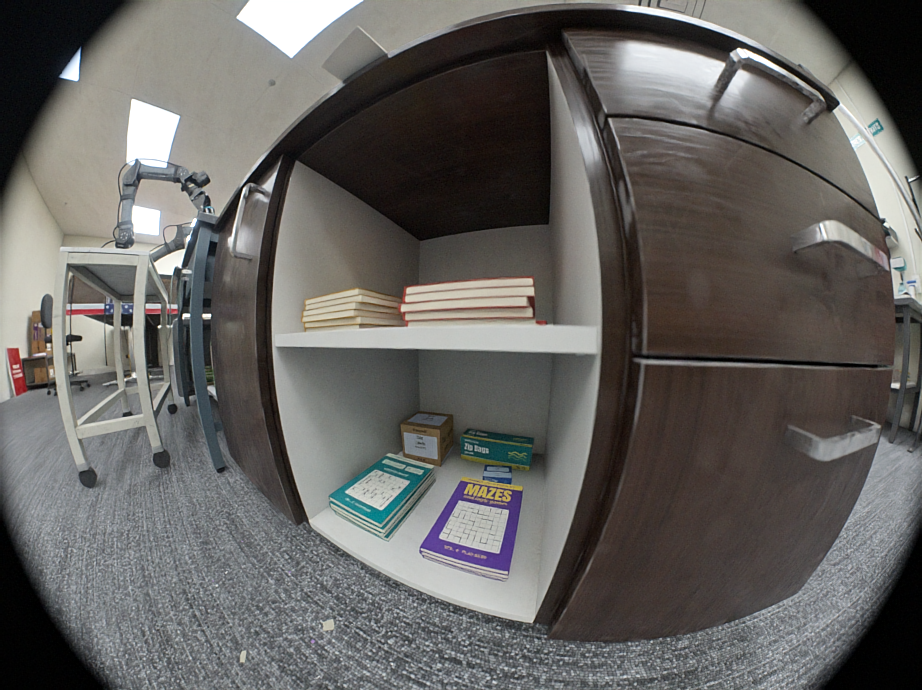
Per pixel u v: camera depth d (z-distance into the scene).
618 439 0.122
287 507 0.274
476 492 0.374
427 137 0.241
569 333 0.134
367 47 0.102
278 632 0.116
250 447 0.309
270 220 0.237
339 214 0.347
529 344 0.144
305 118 0.169
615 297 0.117
